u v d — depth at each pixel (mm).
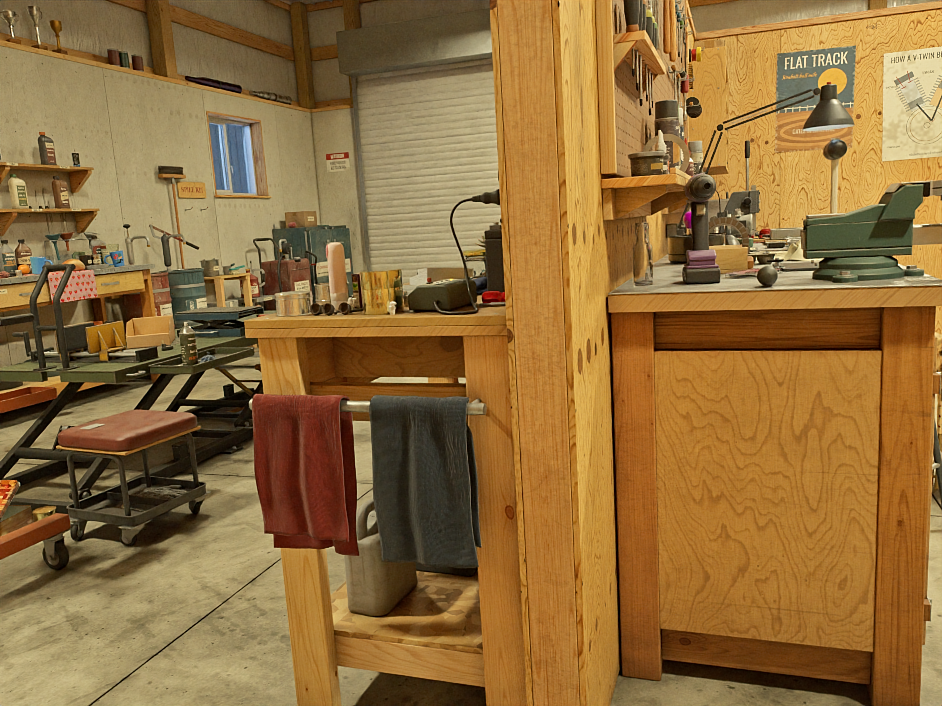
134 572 2560
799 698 1700
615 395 1704
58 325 3288
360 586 1719
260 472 1530
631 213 1893
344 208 9218
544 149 1282
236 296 7786
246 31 8221
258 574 2488
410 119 8731
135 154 6492
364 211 9044
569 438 1360
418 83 8631
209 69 7692
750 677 1786
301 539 1569
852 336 1554
